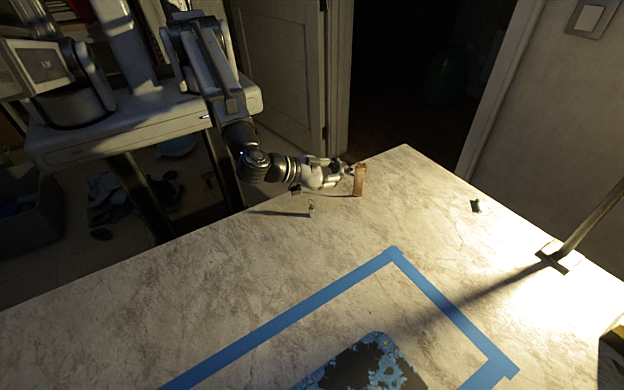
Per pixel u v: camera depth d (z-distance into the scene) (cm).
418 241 64.4
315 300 54.8
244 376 45.8
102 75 73.8
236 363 47.2
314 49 169.6
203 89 64.8
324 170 215.7
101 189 176.5
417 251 62.5
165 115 78.4
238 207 146.7
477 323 51.0
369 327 50.9
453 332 50.0
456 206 72.1
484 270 58.7
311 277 58.5
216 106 63.4
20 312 54.5
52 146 68.6
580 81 81.8
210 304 54.7
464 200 73.6
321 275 58.7
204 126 85.9
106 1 70.8
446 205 72.4
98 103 73.7
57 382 45.8
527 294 54.7
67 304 55.4
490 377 44.9
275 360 47.4
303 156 66.7
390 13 291.5
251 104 89.9
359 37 341.5
